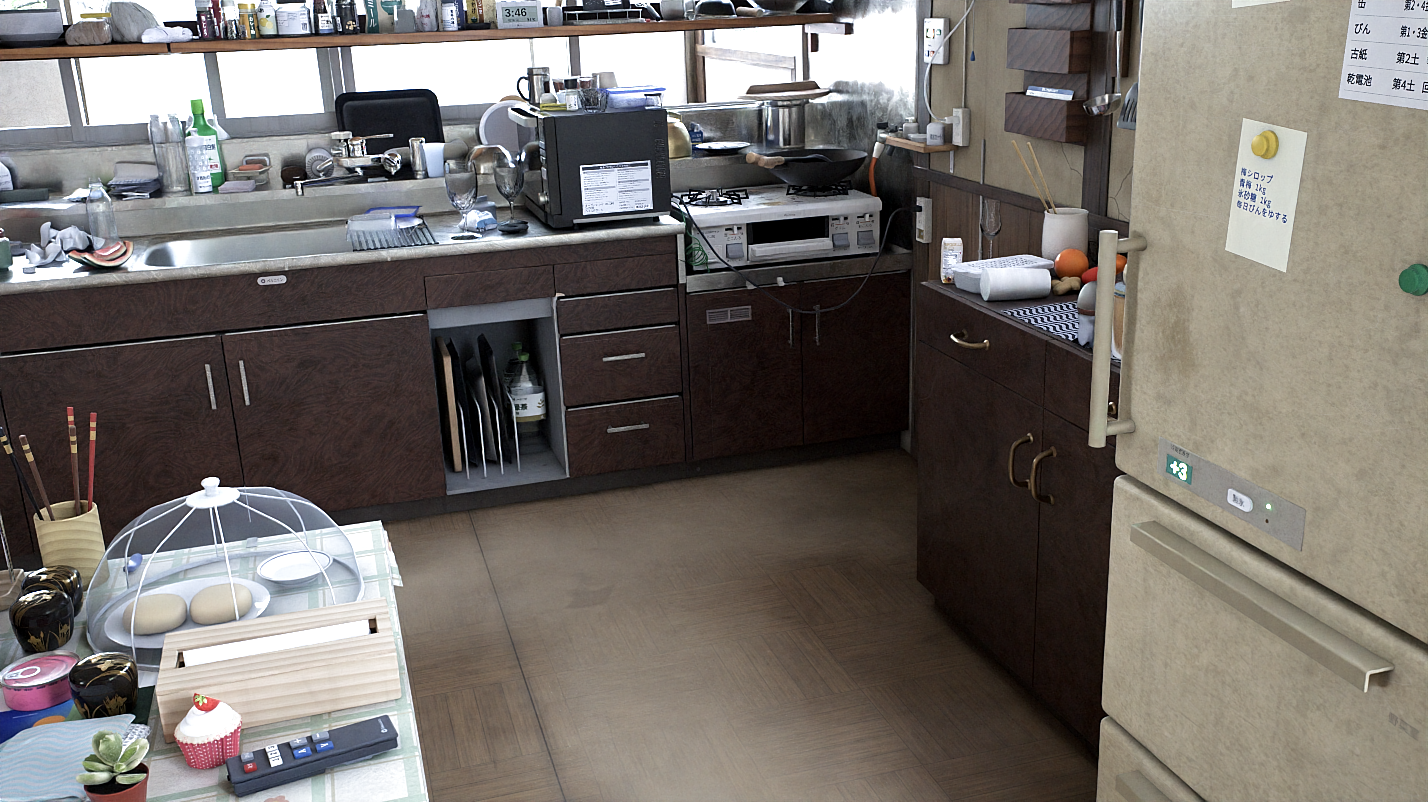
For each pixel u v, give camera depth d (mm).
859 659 3088
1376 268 1358
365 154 4175
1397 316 1339
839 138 4645
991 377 2792
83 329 3538
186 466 3717
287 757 1402
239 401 3708
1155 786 1867
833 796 2579
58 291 3494
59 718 1543
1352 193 1377
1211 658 1705
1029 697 2902
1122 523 1863
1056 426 2562
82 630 1758
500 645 3222
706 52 5992
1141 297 1752
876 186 4387
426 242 3795
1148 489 1815
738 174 4535
